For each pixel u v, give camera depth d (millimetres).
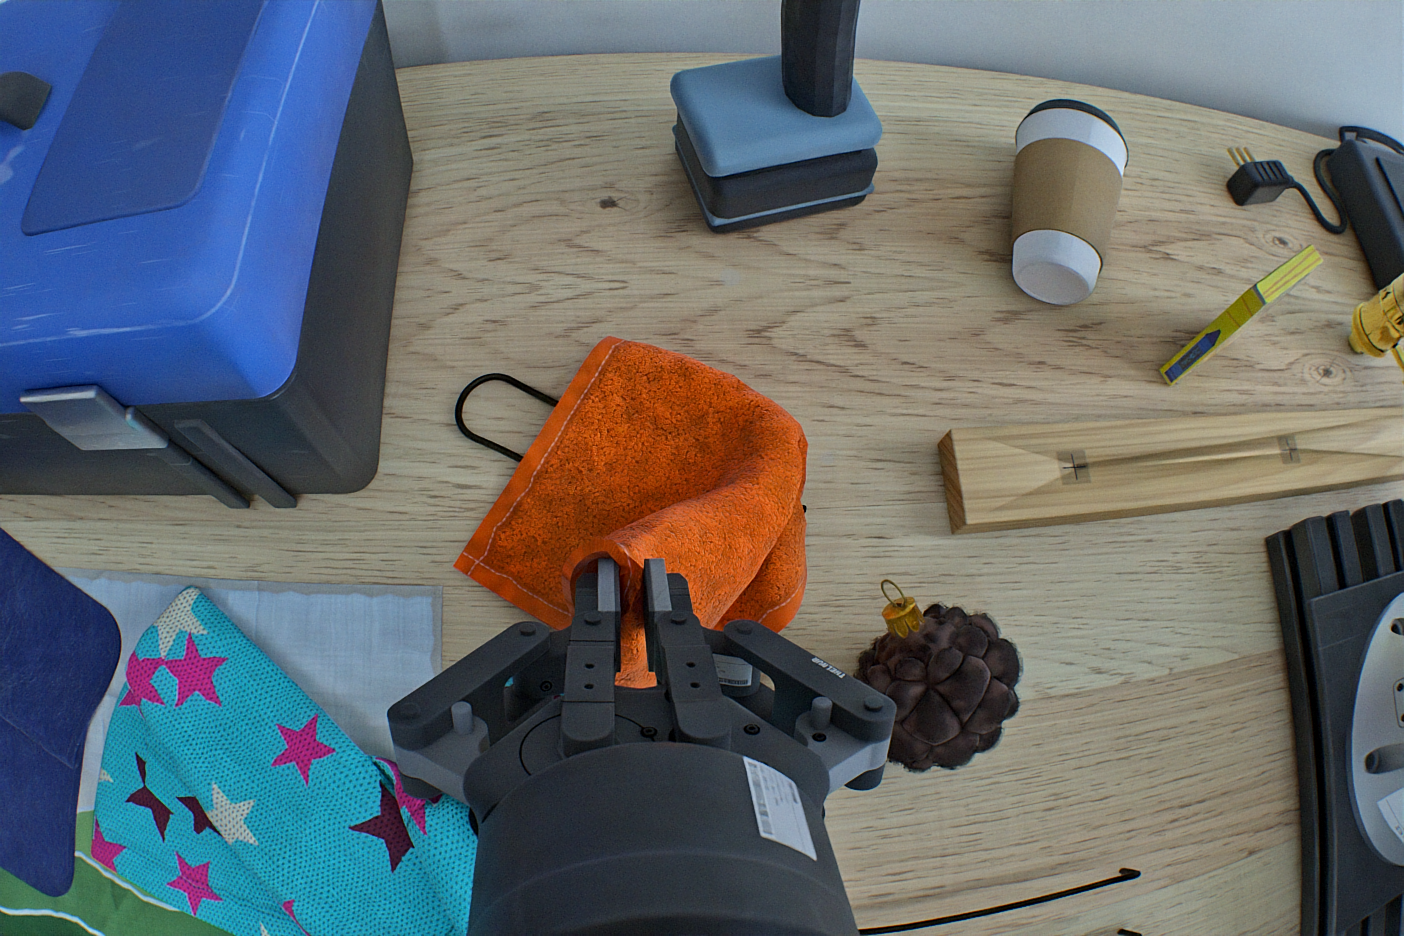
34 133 225
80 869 289
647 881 121
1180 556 386
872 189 426
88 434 256
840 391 404
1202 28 452
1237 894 321
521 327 406
